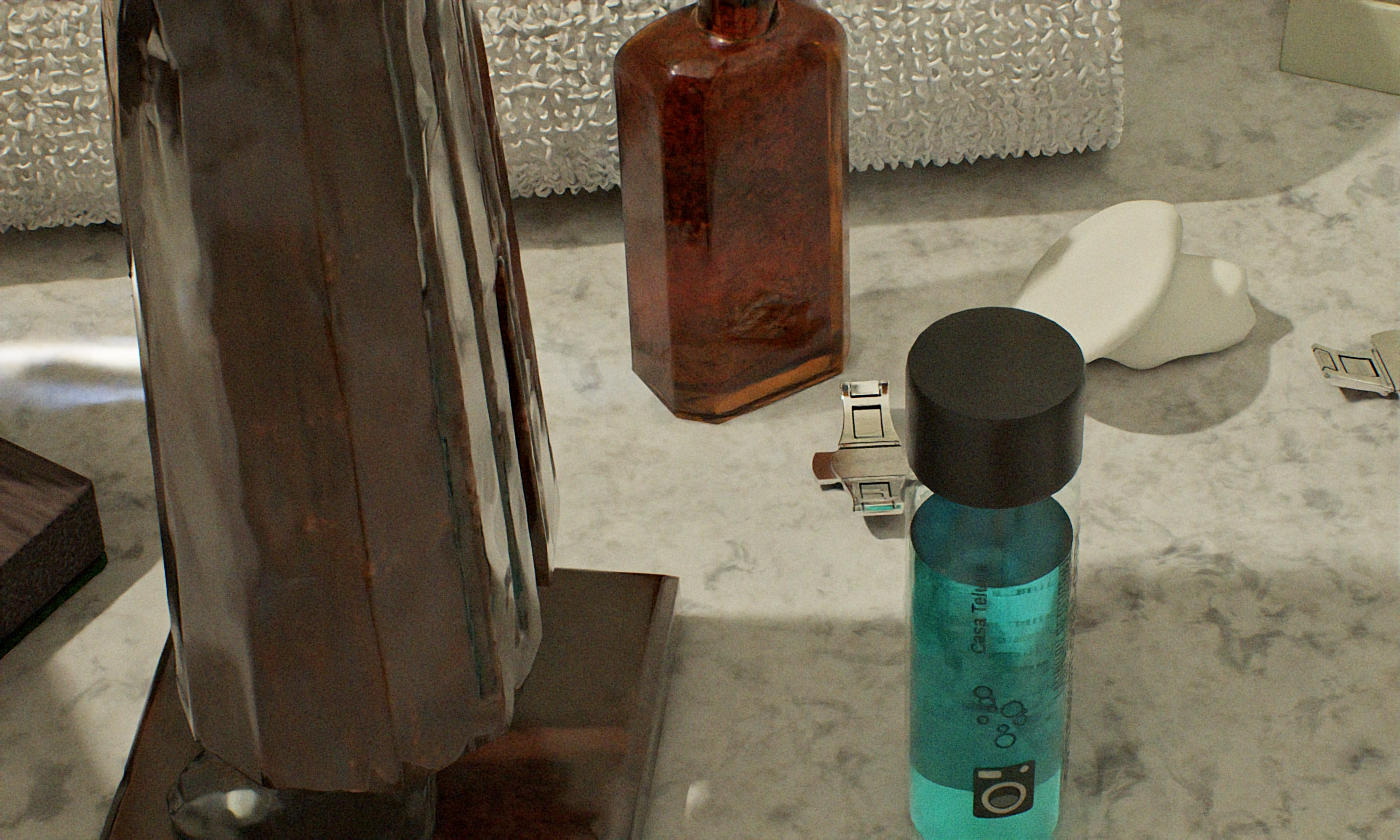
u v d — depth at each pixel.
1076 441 0.582
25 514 0.683
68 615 0.692
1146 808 0.649
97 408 0.735
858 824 0.648
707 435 0.725
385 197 0.524
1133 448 0.719
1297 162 0.784
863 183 0.783
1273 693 0.669
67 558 0.689
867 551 0.699
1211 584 0.690
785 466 0.717
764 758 0.660
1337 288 0.753
